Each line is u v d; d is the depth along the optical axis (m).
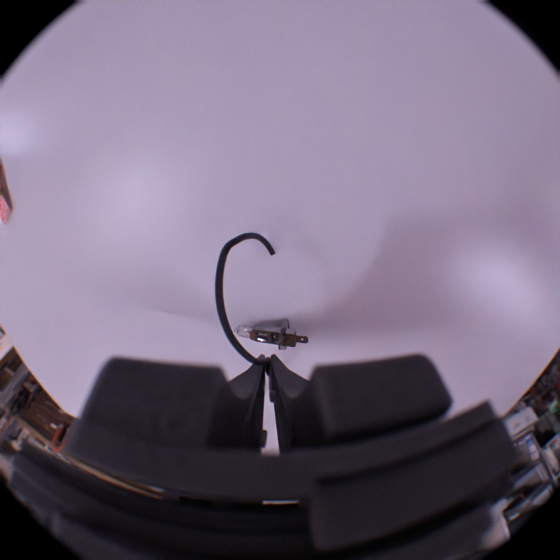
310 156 0.106
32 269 0.141
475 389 0.214
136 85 0.082
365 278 0.138
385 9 0.056
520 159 0.088
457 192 0.108
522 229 0.113
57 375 0.237
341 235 0.126
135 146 0.101
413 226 0.121
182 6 0.056
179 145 0.103
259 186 0.114
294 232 0.126
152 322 0.161
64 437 0.750
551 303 0.148
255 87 0.089
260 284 0.142
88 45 0.057
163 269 0.138
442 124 0.090
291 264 0.135
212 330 0.161
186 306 0.152
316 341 0.163
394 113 0.091
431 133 0.094
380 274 0.137
